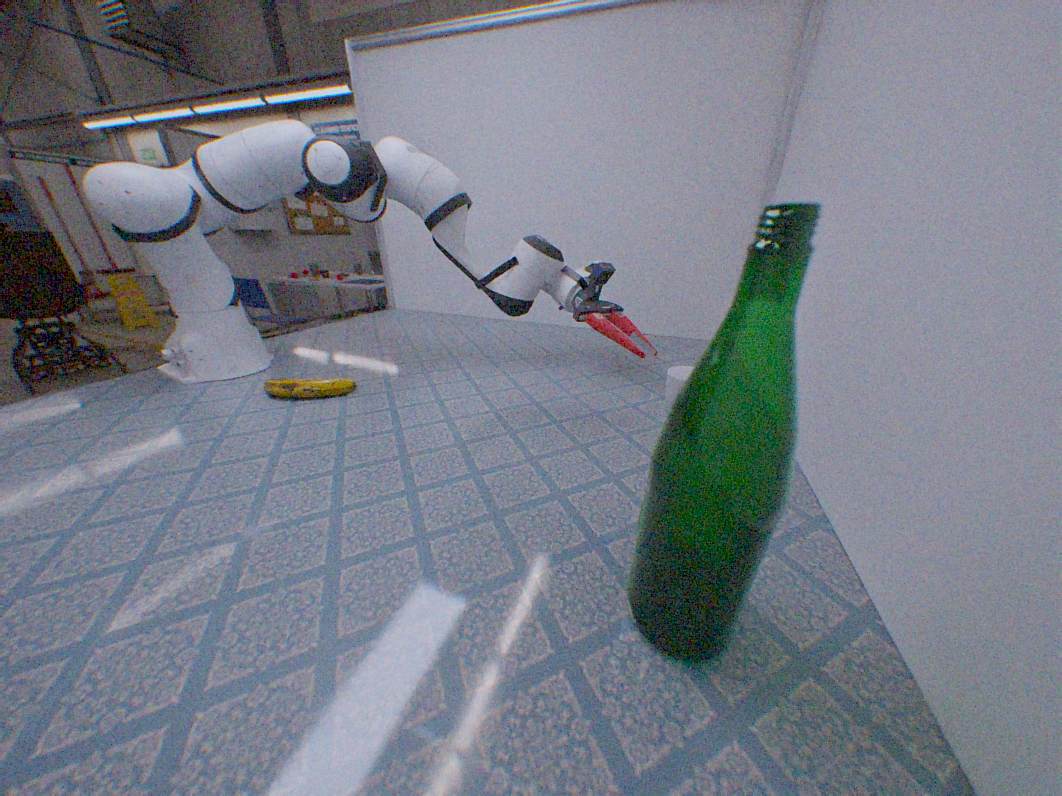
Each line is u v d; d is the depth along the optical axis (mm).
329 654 269
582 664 266
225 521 388
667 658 271
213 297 701
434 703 243
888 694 253
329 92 4405
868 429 363
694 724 235
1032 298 223
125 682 250
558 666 265
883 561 312
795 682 259
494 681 255
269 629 285
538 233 1150
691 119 910
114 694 243
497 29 968
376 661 265
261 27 4762
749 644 282
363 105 1167
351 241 4622
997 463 227
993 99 278
